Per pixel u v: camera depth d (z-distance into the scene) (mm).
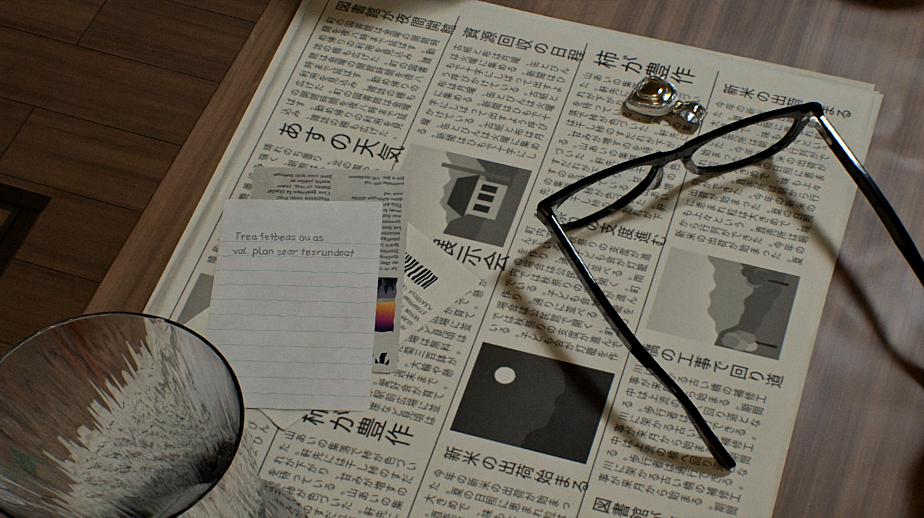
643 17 682
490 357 591
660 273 611
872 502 563
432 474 566
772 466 568
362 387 584
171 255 618
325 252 614
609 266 613
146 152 1471
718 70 664
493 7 683
